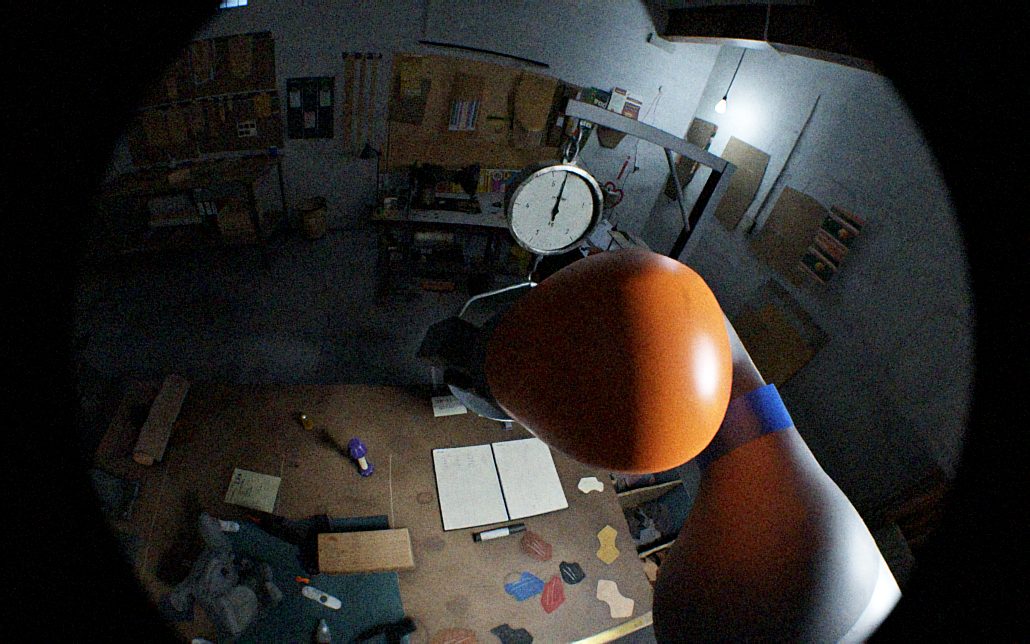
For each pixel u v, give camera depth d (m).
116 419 0.543
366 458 0.783
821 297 1.869
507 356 0.183
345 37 1.771
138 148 1.591
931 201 0.975
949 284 0.948
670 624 0.114
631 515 1.106
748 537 0.114
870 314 1.492
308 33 1.634
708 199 0.482
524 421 0.188
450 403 0.977
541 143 2.964
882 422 1.377
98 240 1.553
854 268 1.585
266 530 0.454
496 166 3.064
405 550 0.577
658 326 0.113
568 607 0.624
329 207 2.908
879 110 1.128
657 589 0.147
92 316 1.416
